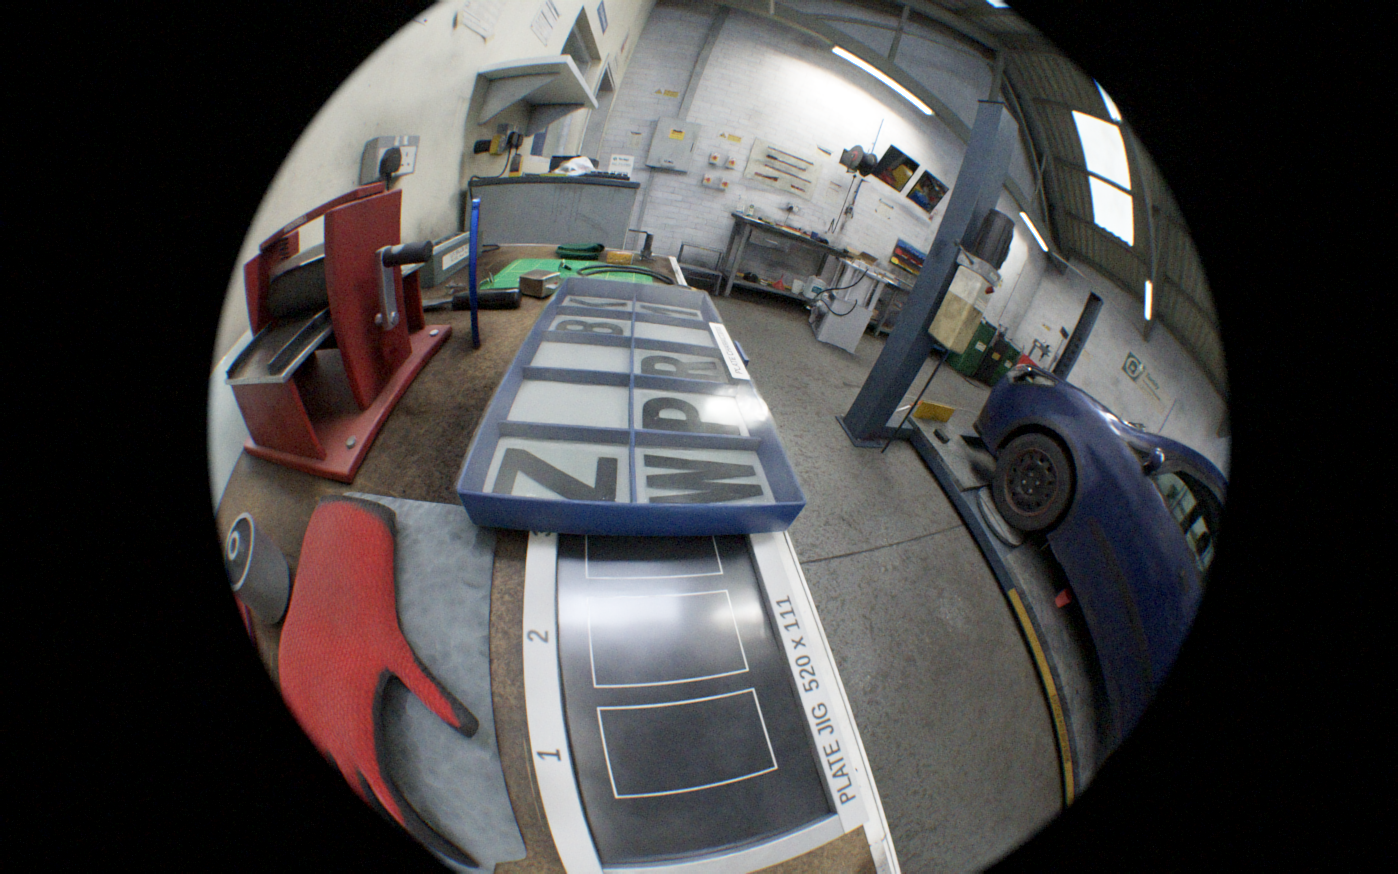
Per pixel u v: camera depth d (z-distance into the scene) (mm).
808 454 1695
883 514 1495
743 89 2148
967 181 950
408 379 212
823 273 3966
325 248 68
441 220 498
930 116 2284
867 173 2772
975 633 1011
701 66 1833
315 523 70
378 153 148
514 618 130
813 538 1281
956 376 4360
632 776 83
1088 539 838
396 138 165
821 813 74
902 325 1547
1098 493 821
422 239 447
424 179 346
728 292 3404
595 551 173
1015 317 5090
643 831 59
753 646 153
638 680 125
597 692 113
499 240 668
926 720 689
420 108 181
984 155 787
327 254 72
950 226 1138
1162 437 431
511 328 336
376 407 171
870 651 922
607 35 806
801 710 124
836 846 55
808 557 1202
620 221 743
